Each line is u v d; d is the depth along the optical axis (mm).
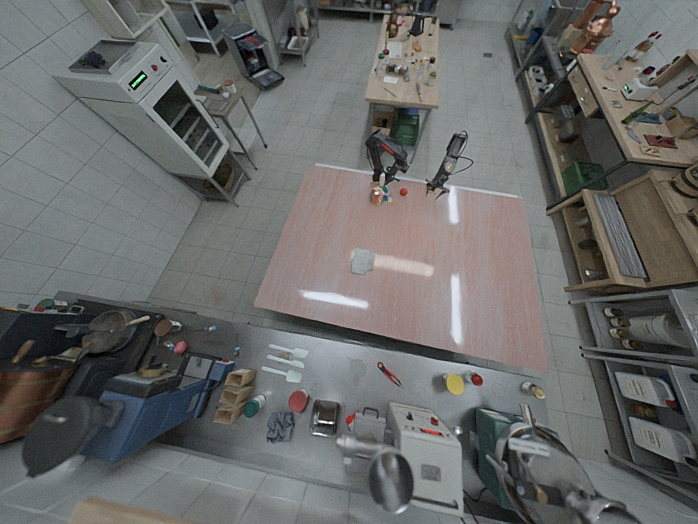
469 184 2706
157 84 1446
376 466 736
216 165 2078
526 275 1363
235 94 2204
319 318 1255
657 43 2174
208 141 2111
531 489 724
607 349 1714
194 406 1051
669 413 1521
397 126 2583
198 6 4764
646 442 1457
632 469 1579
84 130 1487
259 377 1157
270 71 3592
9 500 641
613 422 1705
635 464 1461
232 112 3291
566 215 2316
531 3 4205
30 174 1285
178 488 778
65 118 1390
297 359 1193
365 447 807
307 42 3743
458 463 756
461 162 2861
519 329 1229
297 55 3970
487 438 952
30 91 1240
